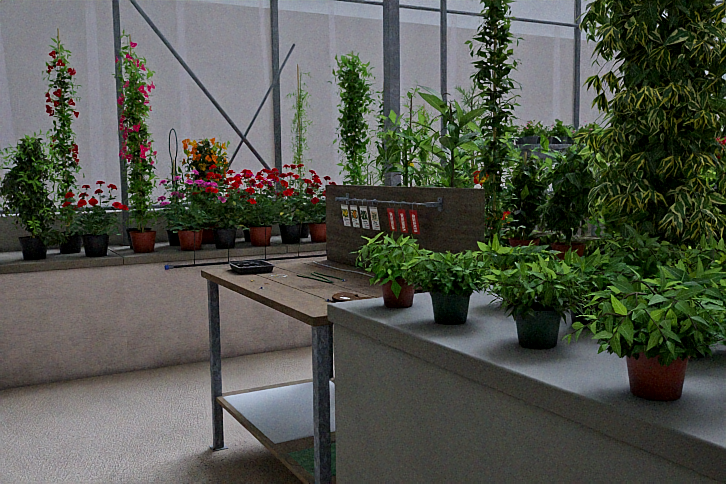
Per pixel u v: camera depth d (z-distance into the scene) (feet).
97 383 13.688
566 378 4.061
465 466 4.789
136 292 14.396
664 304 3.479
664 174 6.619
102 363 14.194
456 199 8.045
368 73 17.830
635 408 3.542
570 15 23.092
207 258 14.994
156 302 14.604
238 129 17.467
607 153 7.135
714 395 3.724
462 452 4.810
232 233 15.407
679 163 6.545
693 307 3.473
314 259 16.230
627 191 6.832
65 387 13.461
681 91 6.489
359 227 9.817
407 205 8.968
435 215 8.433
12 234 15.544
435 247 8.474
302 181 16.012
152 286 14.539
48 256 14.443
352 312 6.043
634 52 7.023
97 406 12.336
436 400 5.052
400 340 5.352
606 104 6.968
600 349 3.372
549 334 4.695
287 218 16.392
